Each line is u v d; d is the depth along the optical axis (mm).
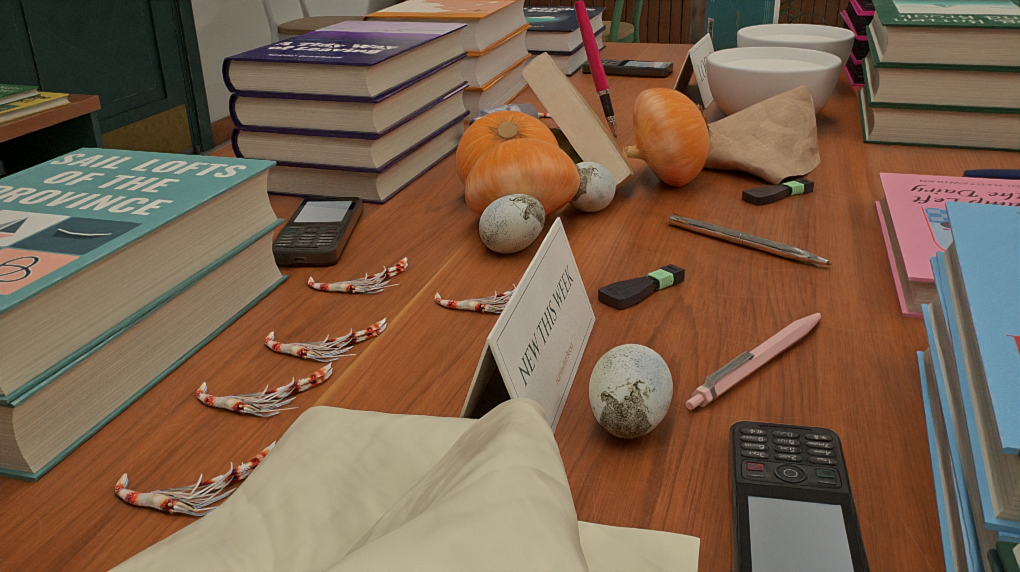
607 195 728
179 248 522
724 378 477
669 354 521
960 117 878
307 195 795
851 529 360
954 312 419
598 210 740
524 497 239
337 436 395
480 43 998
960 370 371
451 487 261
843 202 752
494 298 583
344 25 919
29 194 544
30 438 427
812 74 915
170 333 523
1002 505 286
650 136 763
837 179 808
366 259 663
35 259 448
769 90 922
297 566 350
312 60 742
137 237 475
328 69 742
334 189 787
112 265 469
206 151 3771
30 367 421
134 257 485
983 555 314
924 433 443
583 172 718
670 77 1229
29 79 2893
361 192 780
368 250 679
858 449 432
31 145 2314
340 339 531
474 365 515
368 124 750
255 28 4048
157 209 513
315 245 654
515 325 433
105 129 3222
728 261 644
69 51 3032
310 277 627
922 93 882
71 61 3045
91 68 3135
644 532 377
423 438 378
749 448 412
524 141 675
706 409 467
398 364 518
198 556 355
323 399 485
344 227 689
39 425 432
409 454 373
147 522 395
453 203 773
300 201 787
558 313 498
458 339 545
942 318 465
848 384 487
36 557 376
